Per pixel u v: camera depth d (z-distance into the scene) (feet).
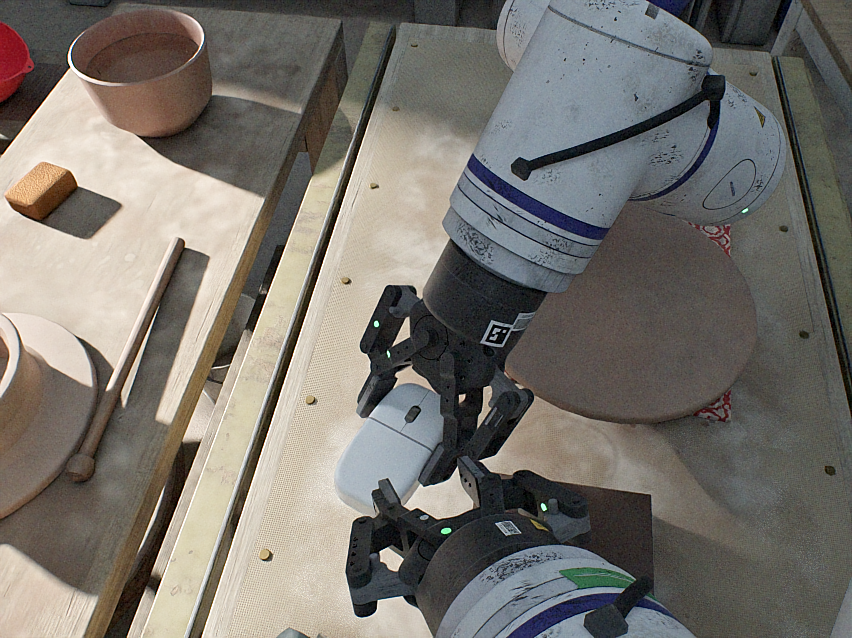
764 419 2.126
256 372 2.290
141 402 2.333
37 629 1.913
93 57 3.069
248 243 2.759
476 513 1.308
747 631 1.771
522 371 1.923
